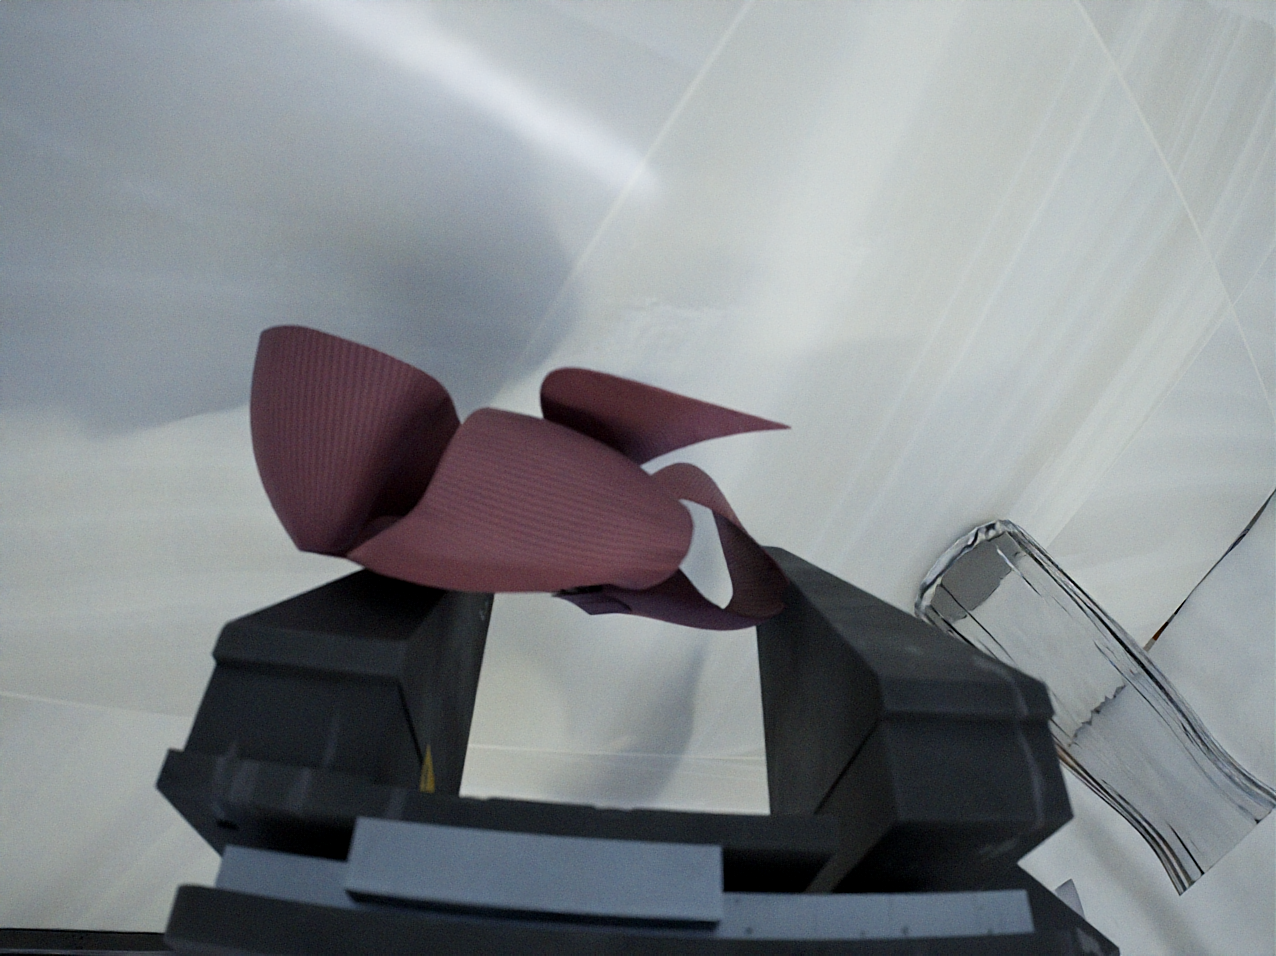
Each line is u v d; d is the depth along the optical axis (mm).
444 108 191
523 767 375
